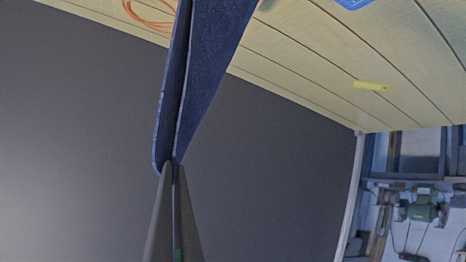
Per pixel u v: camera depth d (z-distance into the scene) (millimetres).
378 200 1801
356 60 681
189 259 126
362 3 465
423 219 1459
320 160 1162
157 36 825
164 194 152
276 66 851
